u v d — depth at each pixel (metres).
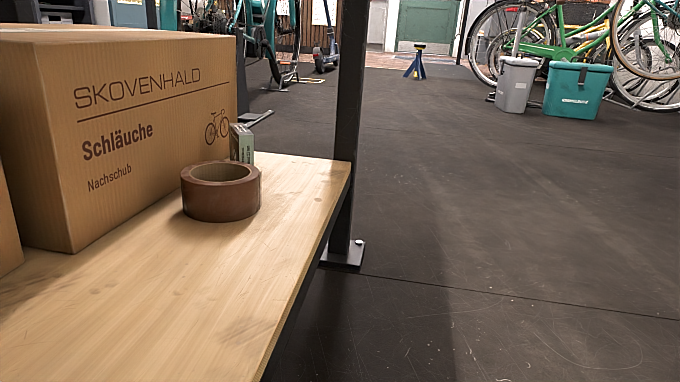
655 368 0.622
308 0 5.869
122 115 0.463
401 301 0.735
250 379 0.292
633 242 1.011
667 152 1.886
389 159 1.518
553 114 2.569
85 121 0.413
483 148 1.747
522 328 0.688
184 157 0.601
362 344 0.630
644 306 0.767
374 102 2.629
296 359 0.594
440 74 4.509
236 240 0.471
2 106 0.375
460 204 1.165
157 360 0.302
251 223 0.513
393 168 1.425
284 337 0.379
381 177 1.332
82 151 0.414
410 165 1.468
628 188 1.385
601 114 2.750
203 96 0.631
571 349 0.648
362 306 0.715
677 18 2.342
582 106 2.515
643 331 0.700
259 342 0.325
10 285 0.371
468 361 0.611
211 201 0.496
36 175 0.395
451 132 1.986
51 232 0.416
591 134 2.144
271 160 0.746
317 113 2.201
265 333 0.335
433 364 0.601
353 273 0.811
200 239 0.468
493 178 1.393
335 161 0.764
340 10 5.846
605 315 0.734
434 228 1.014
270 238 0.481
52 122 0.375
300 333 0.644
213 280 0.398
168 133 0.554
